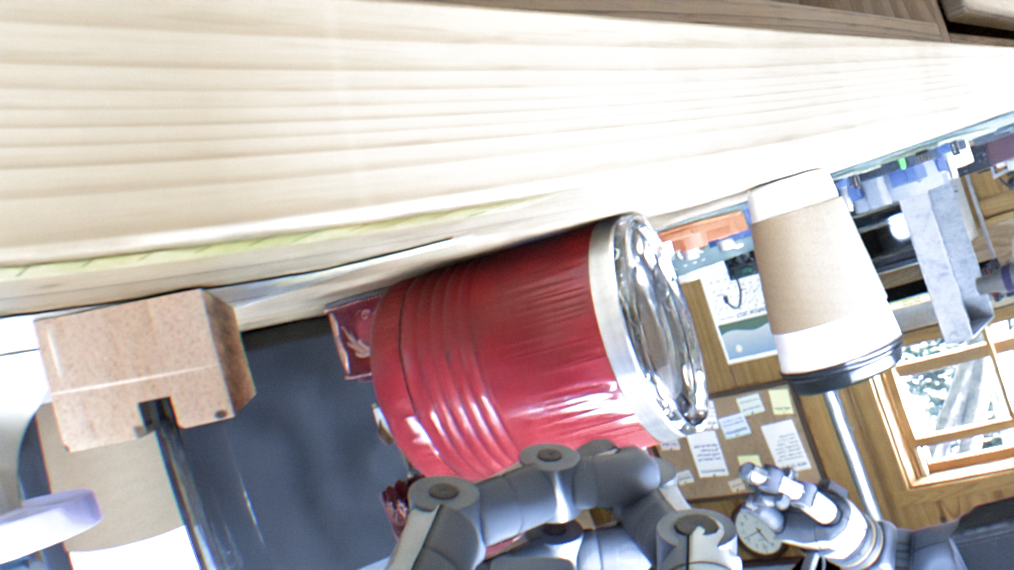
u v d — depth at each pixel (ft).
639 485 0.681
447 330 0.905
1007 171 8.164
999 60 1.746
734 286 10.910
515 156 0.523
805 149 0.926
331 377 1.466
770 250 1.409
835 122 0.970
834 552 2.451
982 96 1.543
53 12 0.269
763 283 1.428
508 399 0.884
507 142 0.521
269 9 0.386
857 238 1.458
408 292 0.959
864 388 10.191
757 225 1.432
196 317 0.455
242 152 0.346
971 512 2.647
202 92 0.335
